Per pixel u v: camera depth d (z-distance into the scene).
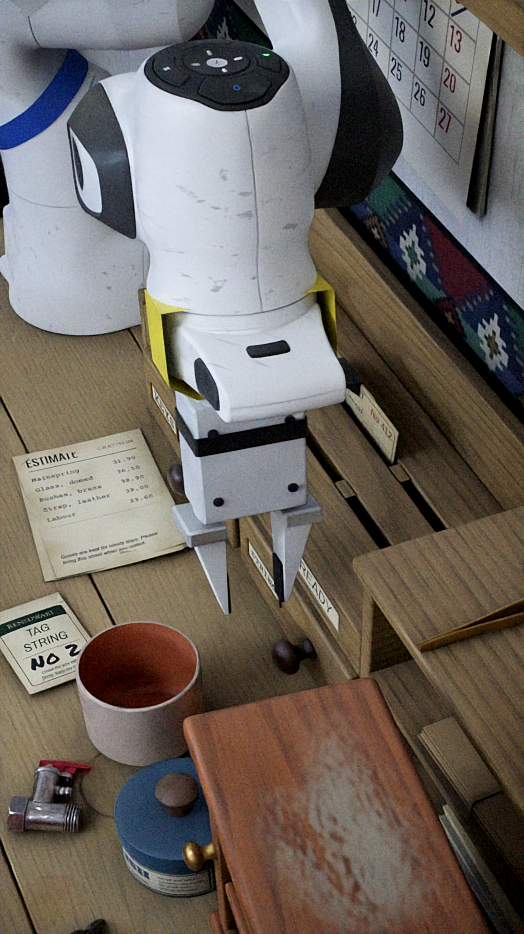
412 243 1.091
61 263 1.334
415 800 0.729
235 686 1.096
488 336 1.026
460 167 0.952
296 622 1.073
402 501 1.048
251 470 0.876
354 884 0.698
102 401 1.317
